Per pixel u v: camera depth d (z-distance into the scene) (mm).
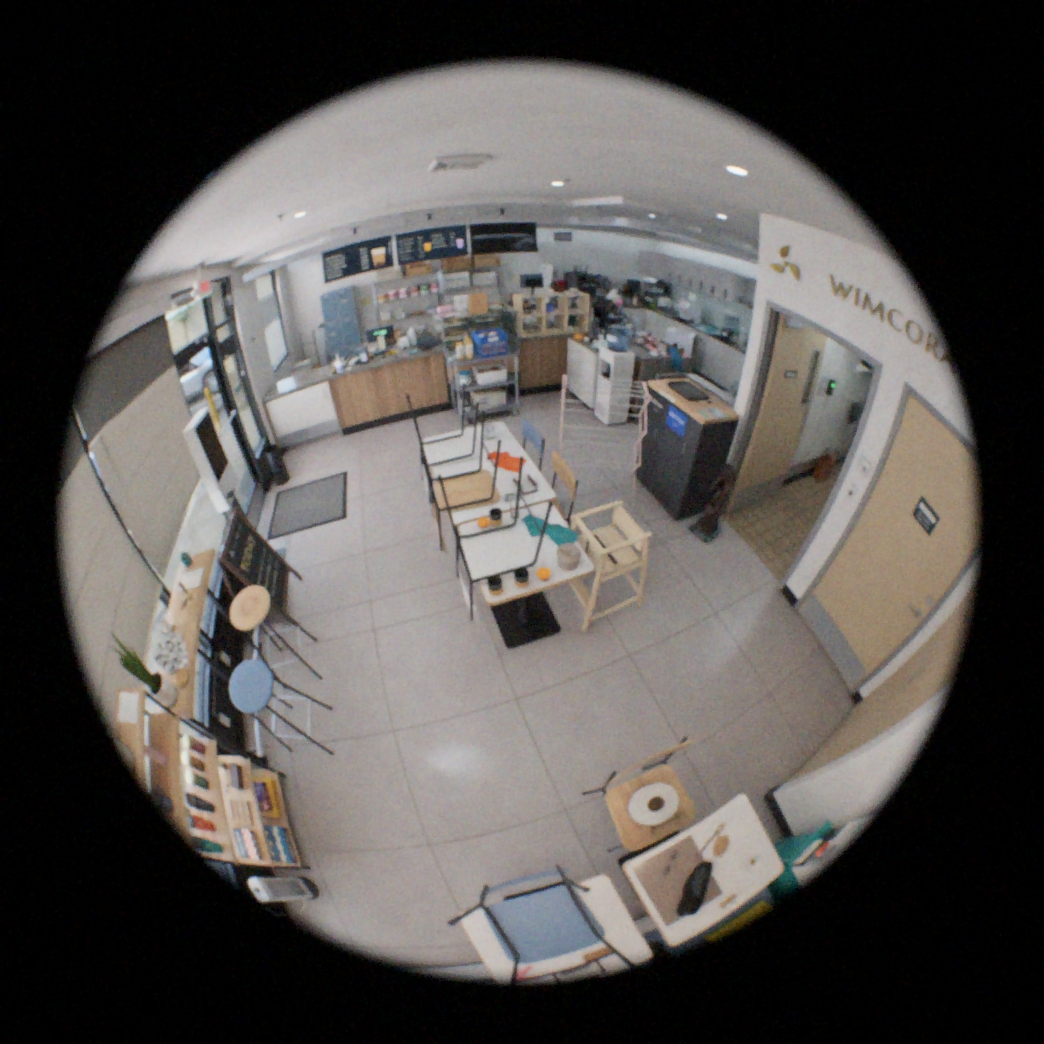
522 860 1405
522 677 2323
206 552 1748
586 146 1045
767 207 1268
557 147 1106
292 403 4050
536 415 4830
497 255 5655
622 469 3938
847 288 1208
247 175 530
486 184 2225
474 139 948
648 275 6749
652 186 1802
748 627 2464
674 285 6648
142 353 1187
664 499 3425
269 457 3640
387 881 1211
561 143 1030
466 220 3265
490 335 4199
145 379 1292
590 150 1110
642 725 2023
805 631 2346
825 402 3047
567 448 4238
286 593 2564
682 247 5837
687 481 3025
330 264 3545
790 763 1581
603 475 3862
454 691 2248
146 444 1388
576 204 3310
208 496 3883
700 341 5714
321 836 1369
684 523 3323
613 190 2294
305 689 2170
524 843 1494
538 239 5968
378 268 3844
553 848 1461
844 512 1895
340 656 2396
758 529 3233
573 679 2300
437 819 1598
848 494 1825
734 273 4612
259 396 3734
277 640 2442
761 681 2115
